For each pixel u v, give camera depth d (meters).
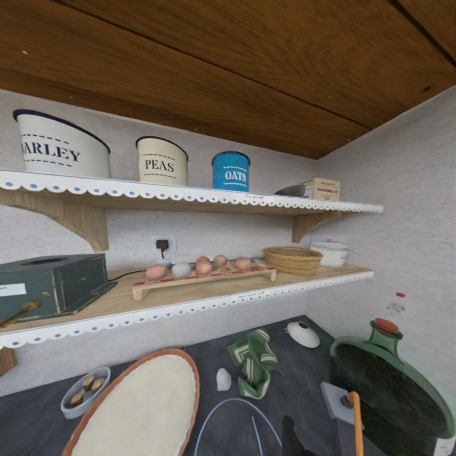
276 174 0.529
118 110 0.335
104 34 0.203
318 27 0.194
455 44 0.212
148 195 0.191
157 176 0.233
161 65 0.241
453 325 0.281
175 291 0.264
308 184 0.405
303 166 0.566
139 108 0.329
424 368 0.319
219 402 0.329
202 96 0.298
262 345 0.484
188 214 0.440
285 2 0.173
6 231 0.313
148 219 0.405
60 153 0.193
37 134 0.182
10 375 0.344
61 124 0.192
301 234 0.531
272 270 0.313
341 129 0.397
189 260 0.458
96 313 0.196
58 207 0.240
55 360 0.370
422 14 0.183
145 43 0.212
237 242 0.508
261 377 0.380
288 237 0.583
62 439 0.271
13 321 0.152
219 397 0.339
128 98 0.303
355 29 0.196
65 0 0.172
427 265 0.311
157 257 0.425
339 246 0.410
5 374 0.341
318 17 0.185
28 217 0.322
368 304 0.420
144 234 0.406
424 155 0.312
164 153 0.233
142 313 0.207
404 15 0.185
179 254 0.445
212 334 0.518
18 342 0.165
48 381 0.370
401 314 0.353
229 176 0.277
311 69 0.246
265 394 0.345
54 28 0.197
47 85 0.276
